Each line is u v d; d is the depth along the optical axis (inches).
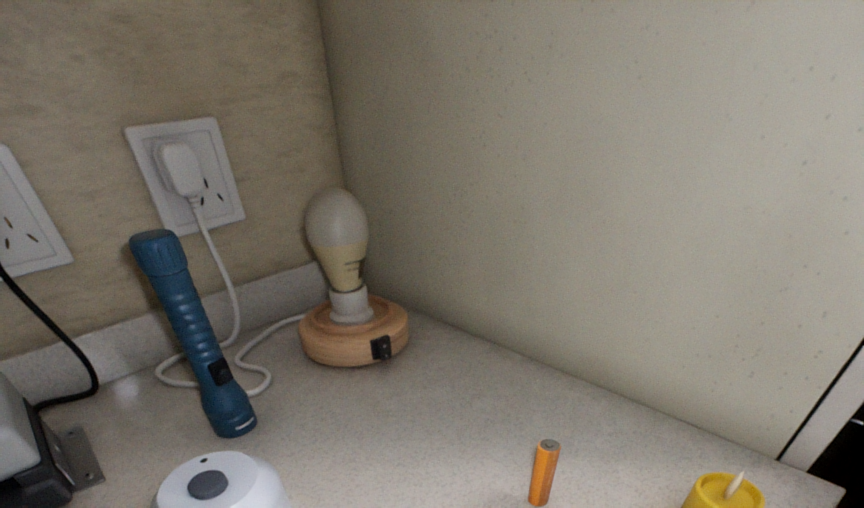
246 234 18.68
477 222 15.91
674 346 12.96
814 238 9.58
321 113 18.16
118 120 14.40
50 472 11.95
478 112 13.79
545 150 12.86
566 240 13.77
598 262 13.37
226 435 14.49
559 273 14.52
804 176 9.21
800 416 11.47
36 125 13.31
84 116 13.86
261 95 16.54
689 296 11.98
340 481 12.79
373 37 15.23
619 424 13.90
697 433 13.37
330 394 16.16
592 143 11.85
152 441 14.74
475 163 14.77
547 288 15.15
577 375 16.06
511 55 12.24
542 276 15.05
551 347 16.29
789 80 8.70
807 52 8.35
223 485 7.62
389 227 19.54
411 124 15.89
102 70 13.61
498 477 12.52
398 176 17.62
